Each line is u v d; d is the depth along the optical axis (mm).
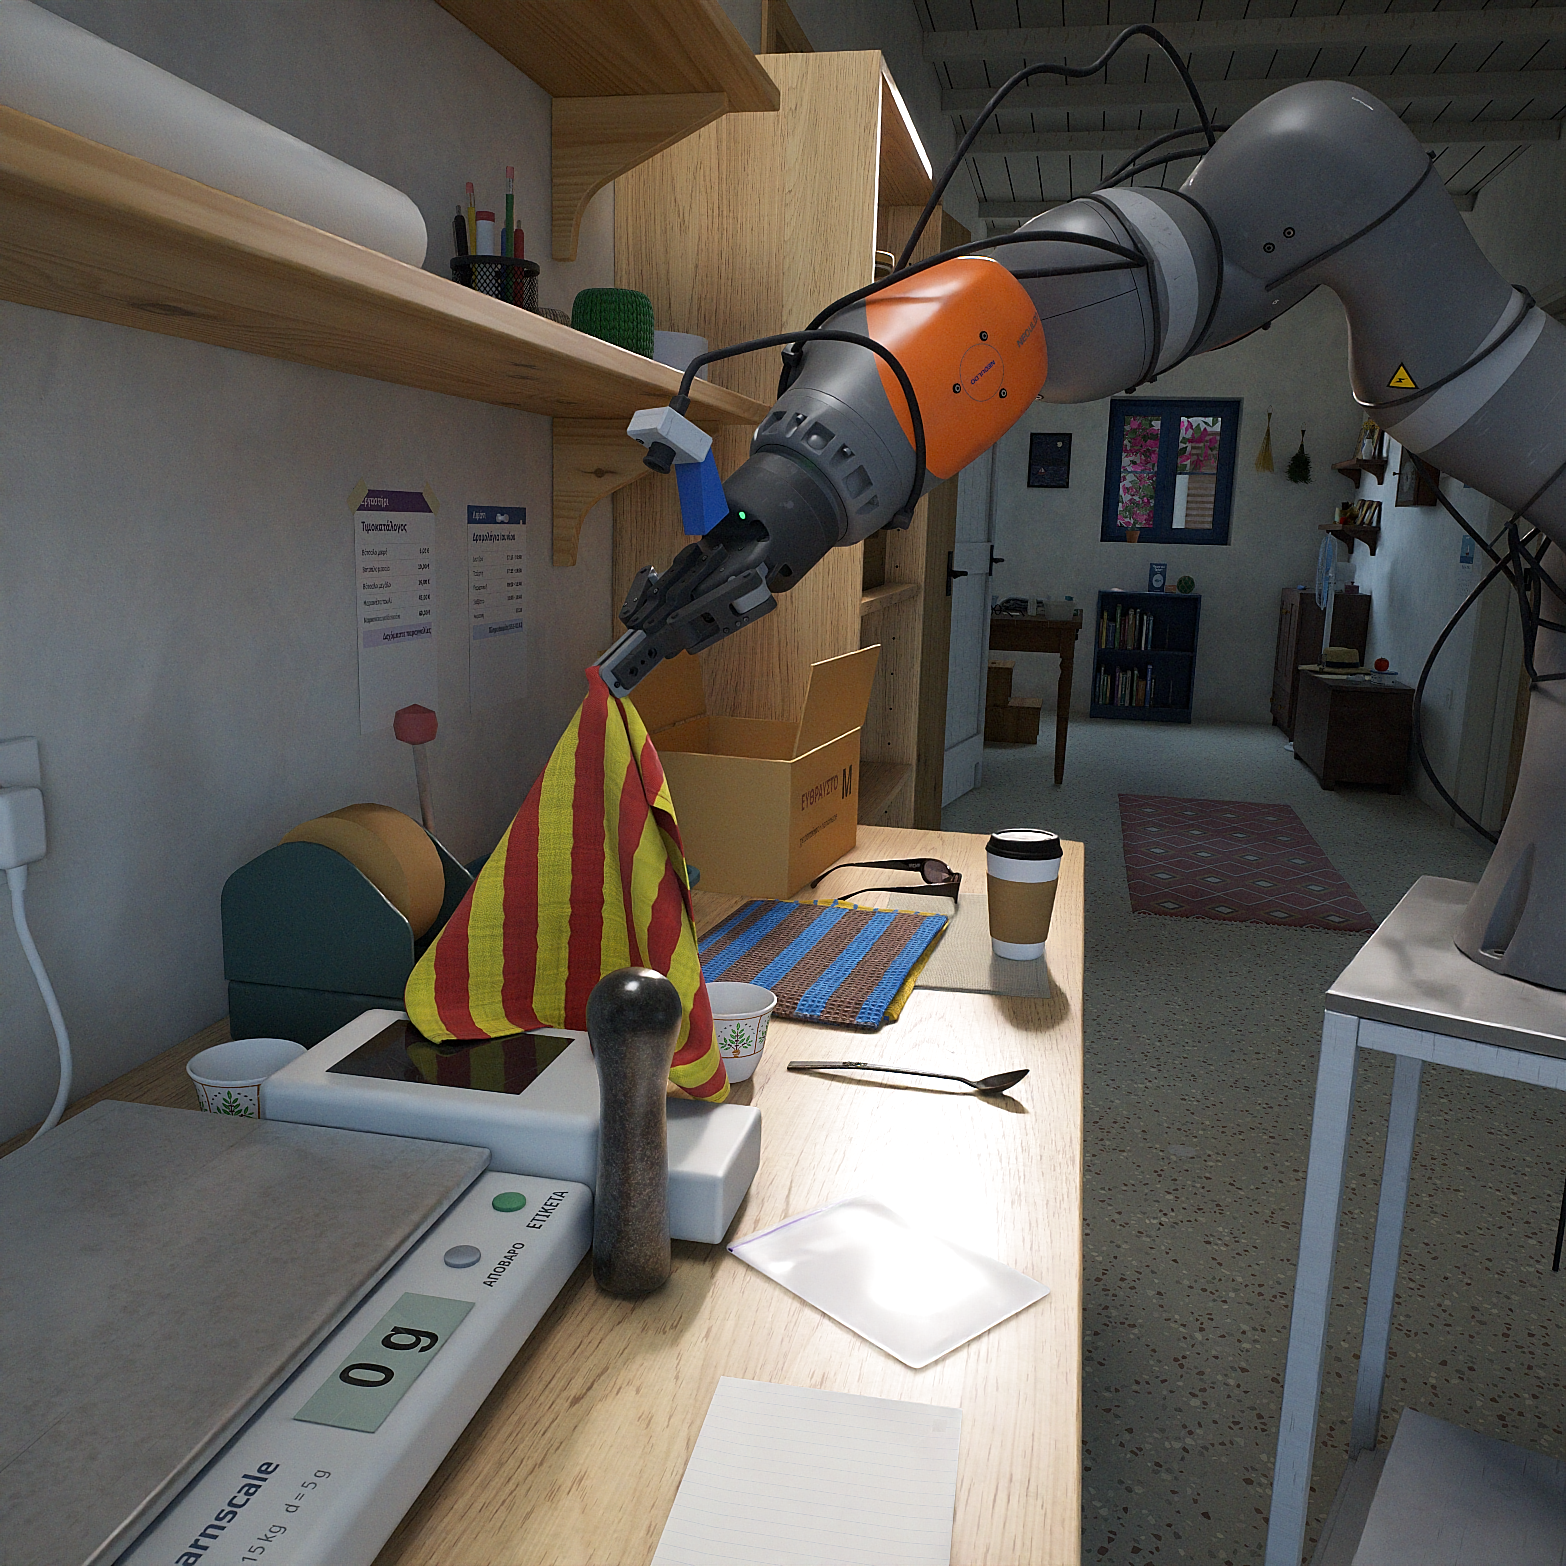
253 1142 684
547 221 1515
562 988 823
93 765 869
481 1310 566
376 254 701
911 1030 1017
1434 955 1179
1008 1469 546
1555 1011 1047
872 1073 935
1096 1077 2976
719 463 1742
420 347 929
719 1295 662
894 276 841
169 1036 963
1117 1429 1812
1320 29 4068
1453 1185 2527
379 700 1220
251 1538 437
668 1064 644
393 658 1240
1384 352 1053
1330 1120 1092
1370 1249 2291
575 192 1509
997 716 7567
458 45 1283
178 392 925
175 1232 597
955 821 5513
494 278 1242
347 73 1102
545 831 788
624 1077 634
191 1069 779
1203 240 952
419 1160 670
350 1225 608
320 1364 526
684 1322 639
